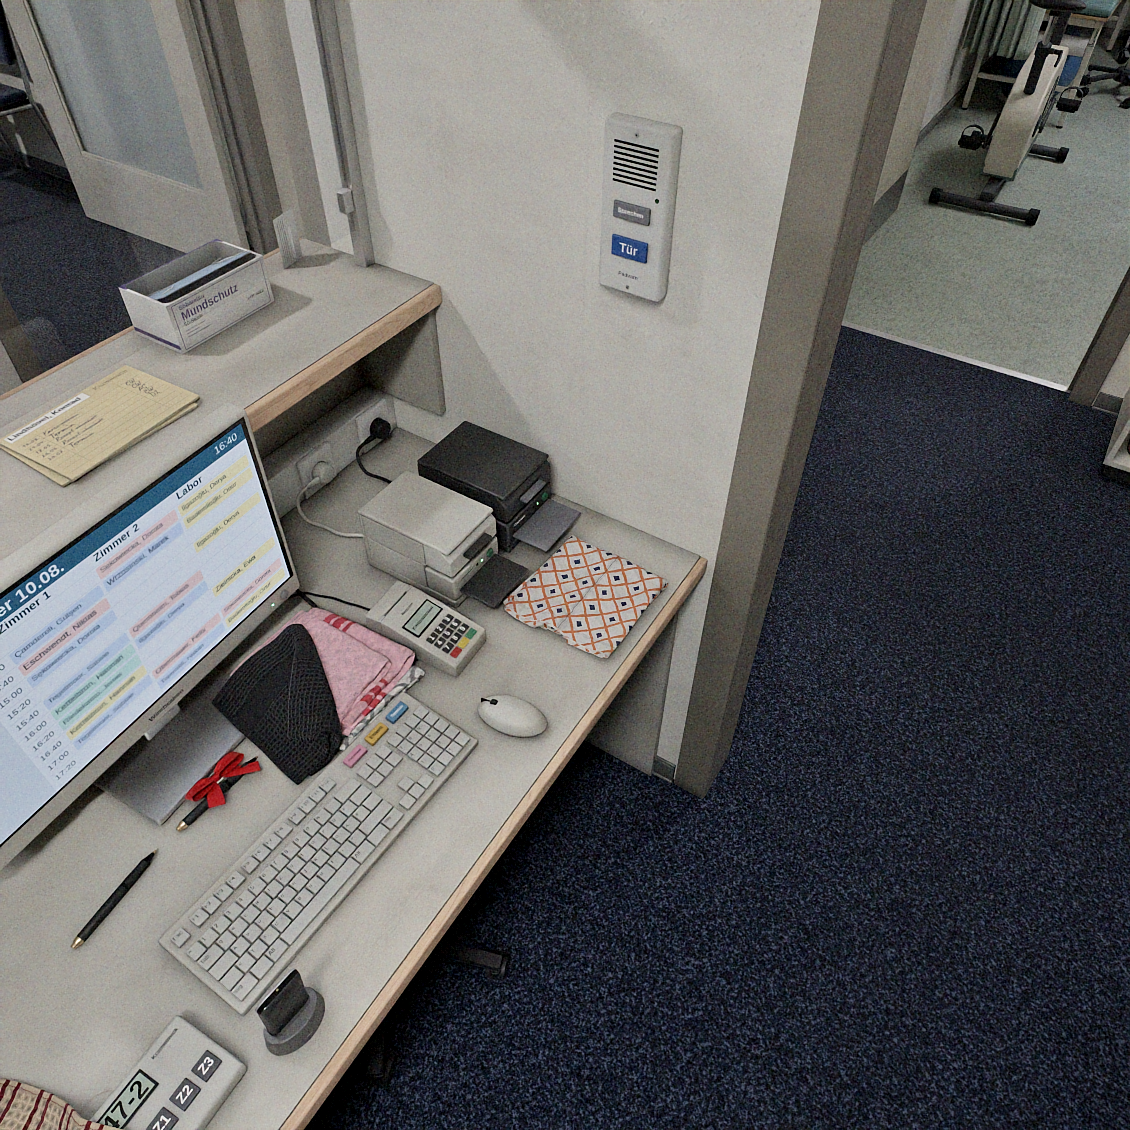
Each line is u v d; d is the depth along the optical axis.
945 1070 1.641
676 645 1.741
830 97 0.964
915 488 2.806
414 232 1.439
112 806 1.193
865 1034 1.682
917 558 2.585
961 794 2.043
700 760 1.929
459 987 1.735
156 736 1.256
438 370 1.601
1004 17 4.596
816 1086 1.620
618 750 2.076
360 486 1.661
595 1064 1.642
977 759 2.110
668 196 1.124
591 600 1.441
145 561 1.070
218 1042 0.990
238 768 1.222
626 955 1.781
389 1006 1.034
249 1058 0.979
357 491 1.651
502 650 1.388
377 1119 1.577
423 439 1.763
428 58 1.223
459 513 1.416
